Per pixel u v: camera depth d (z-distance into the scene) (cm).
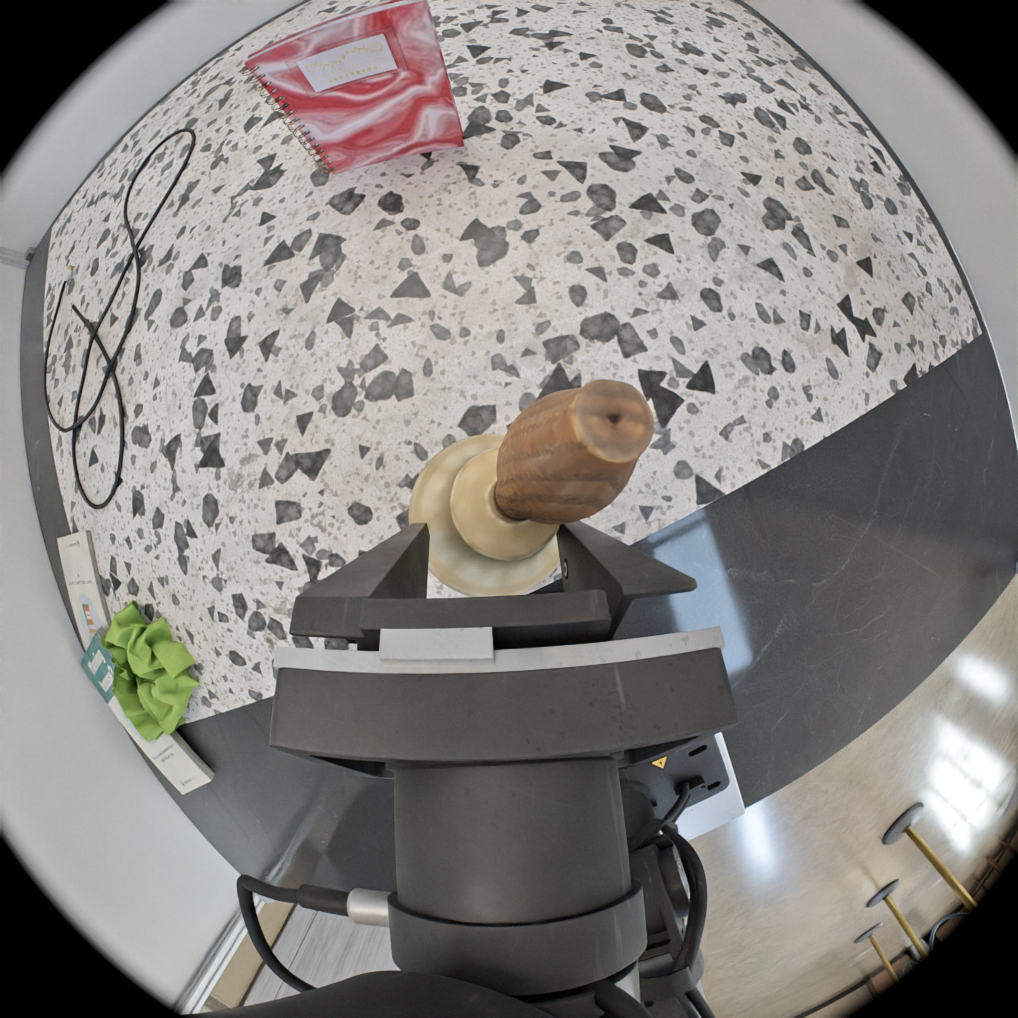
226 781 32.3
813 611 27.1
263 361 27.3
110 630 26.3
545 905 5.4
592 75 23.1
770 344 25.2
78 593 30.5
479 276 25.9
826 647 27.3
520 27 22.5
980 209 14.9
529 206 25.2
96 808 22.0
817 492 26.2
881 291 23.8
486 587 20.1
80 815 19.1
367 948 51.1
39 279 27.9
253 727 30.9
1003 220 12.7
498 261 25.7
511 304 26.0
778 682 27.8
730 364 25.6
